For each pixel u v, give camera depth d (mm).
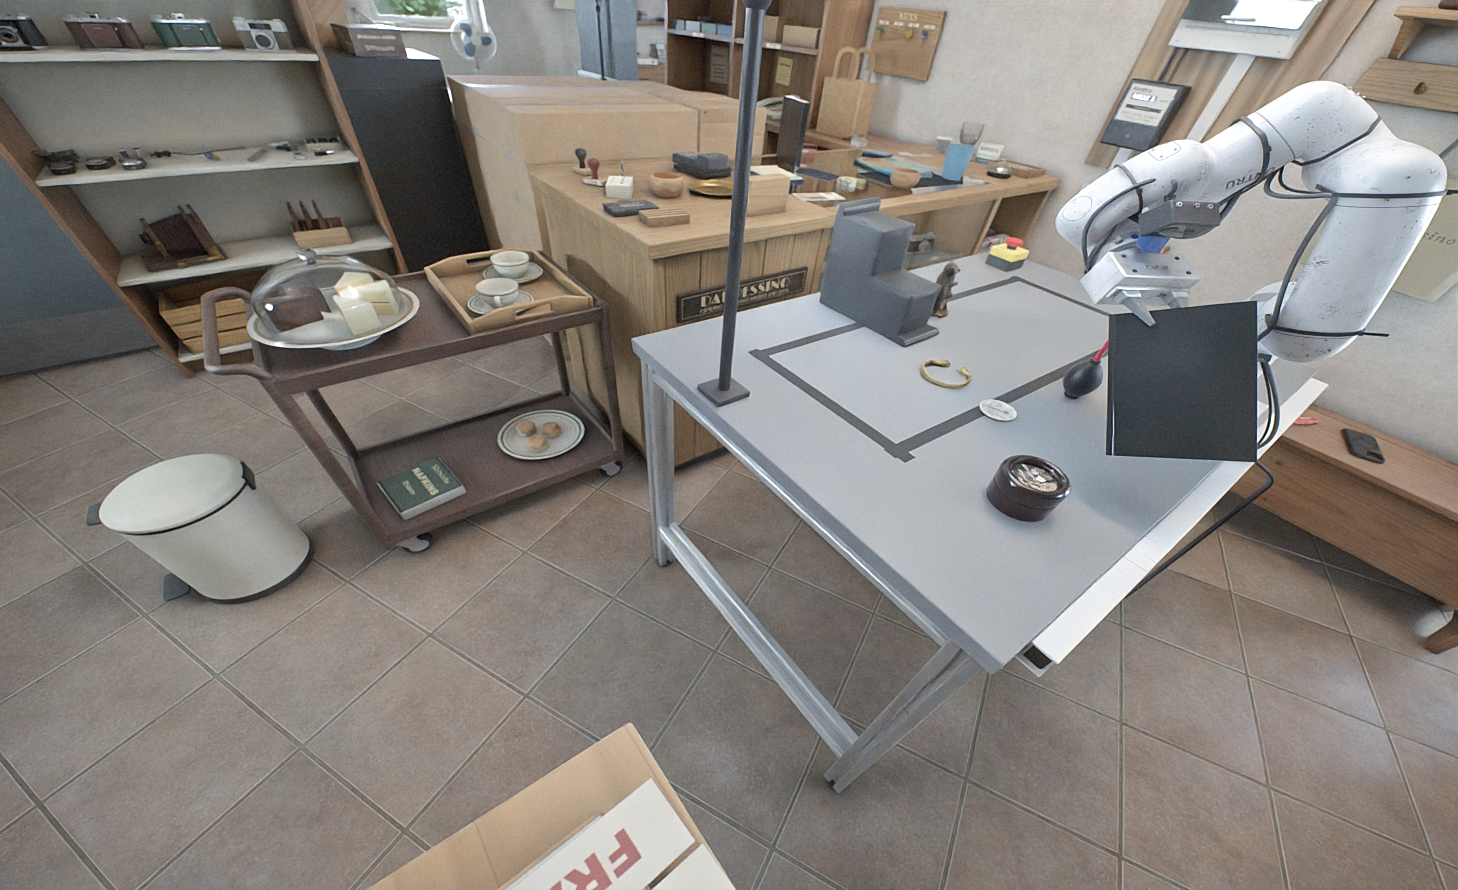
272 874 900
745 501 1698
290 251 1967
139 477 1128
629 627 1327
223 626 1239
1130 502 711
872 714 1206
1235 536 1745
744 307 1410
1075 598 582
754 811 1040
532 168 1696
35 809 934
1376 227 527
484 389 2053
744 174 588
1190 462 791
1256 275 1657
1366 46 1305
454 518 1410
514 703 1163
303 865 914
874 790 1085
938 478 718
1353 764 1190
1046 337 1082
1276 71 1433
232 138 1826
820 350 965
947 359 977
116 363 1999
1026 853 1017
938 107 2222
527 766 1069
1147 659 1367
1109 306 1239
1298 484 1540
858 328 1045
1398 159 502
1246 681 1337
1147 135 1661
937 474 725
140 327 2018
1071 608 574
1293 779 1157
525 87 1981
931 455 755
